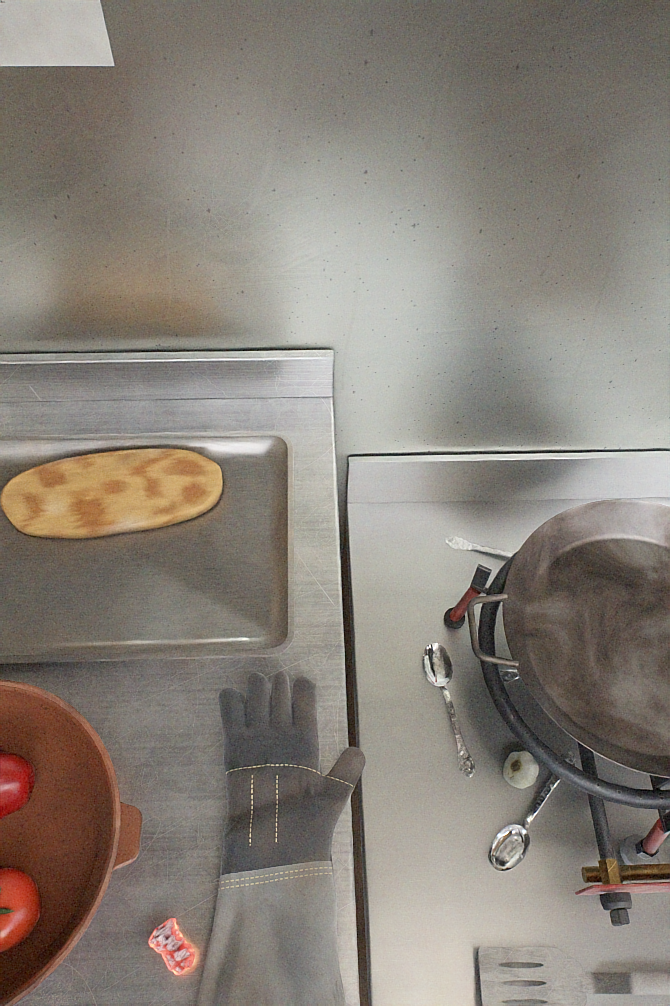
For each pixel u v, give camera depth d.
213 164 0.787
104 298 0.930
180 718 0.833
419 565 1.250
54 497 0.948
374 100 0.737
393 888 1.002
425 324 0.986
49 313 0.947
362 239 0.872
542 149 0.786
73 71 0.704
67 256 0.876
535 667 0.966
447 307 0.962
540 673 0.962
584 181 0.818
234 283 0.918
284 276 0.912
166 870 0.754
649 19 0.683
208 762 0.809
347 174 0.802
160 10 0.663
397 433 1.175
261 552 0.940
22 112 0.734
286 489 0.964
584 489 1.297
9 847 0.757
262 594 0.911
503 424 1.165
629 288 0.946
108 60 0.693
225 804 0.788
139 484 0.962
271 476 0.998
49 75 0.706
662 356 1.050
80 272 0.896
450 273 0.917
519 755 1.064
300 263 0.897
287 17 0.671
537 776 1.079
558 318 0.984
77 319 0.957
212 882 0.750
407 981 0.948
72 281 0.907
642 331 1.008
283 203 0.828
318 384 1.046
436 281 0.927
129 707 0.838
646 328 1.004
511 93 0.735
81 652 0.850
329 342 1.006
